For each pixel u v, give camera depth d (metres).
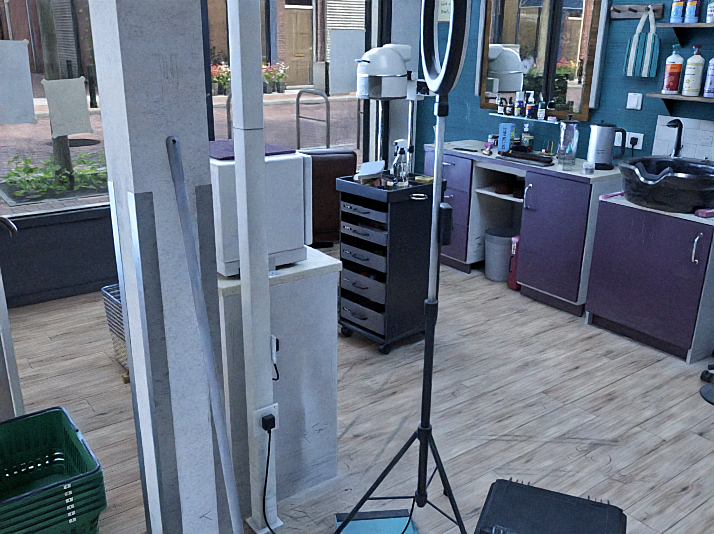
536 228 3.866
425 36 1.692
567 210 3.671
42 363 3.188
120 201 1.561
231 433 2.079
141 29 1.385
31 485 2.152
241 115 1.708
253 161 1.756
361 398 2.926
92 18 1.476
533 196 3.840
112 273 4.120
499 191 4.120
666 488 2.370
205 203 1.575
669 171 3.079
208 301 1.652
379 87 4.453
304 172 2.030
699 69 3.295
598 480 2.407
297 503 2.267
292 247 2.073
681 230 3.152
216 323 1.682
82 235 3.950
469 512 2.236
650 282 3.330
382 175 3.413
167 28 1.416
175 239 1.557
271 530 2.118
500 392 2.993
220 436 1.558
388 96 4.350
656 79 3.589
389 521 2.182
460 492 2.333
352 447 2.580
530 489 2.107
